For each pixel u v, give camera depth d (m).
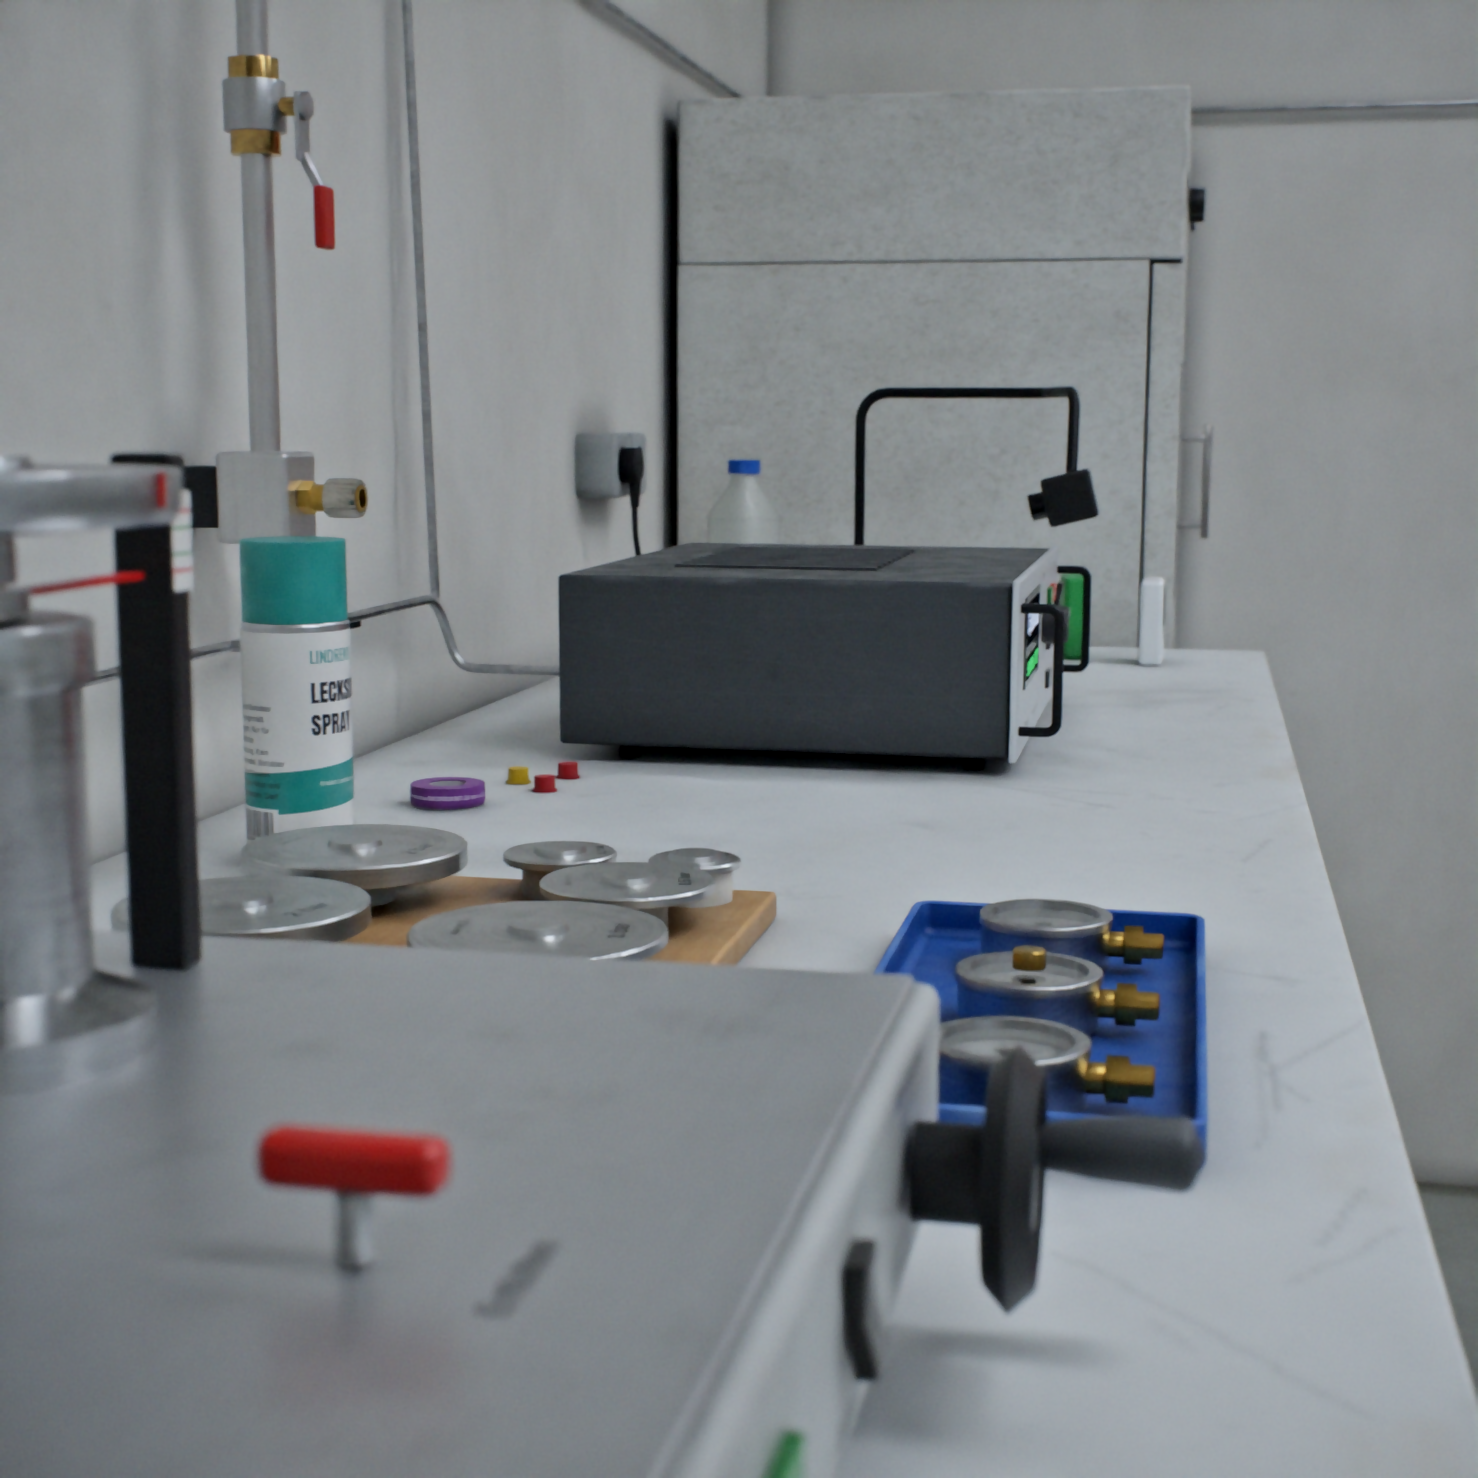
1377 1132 0.832
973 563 1.834
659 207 2.653
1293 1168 0.792
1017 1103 0.569
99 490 0.530
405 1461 0.356
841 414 2.654
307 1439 0.363
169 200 1.398
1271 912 1.200
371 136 1.732
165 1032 0.601
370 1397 0.379
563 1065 0.571
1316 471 3.202
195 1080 0.558
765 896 1.163
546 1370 0.389
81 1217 0.463
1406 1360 0.632
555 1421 0.370
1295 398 3.193
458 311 1.948
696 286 2.667
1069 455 2.157
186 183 1.421
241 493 1.395
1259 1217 0.743
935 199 2.593
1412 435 3.167
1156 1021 0.969
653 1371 0.389
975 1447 0.577
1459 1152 3.306
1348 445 3.187
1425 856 3.251
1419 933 3.270
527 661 2.186
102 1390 0.381
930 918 1.127
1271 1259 0.706
